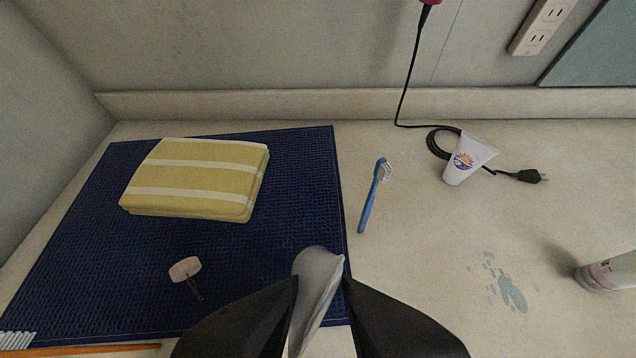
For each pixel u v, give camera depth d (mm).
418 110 502
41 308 329
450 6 358
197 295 330
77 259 368
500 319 300
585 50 392
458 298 316
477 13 364
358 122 528
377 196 414
